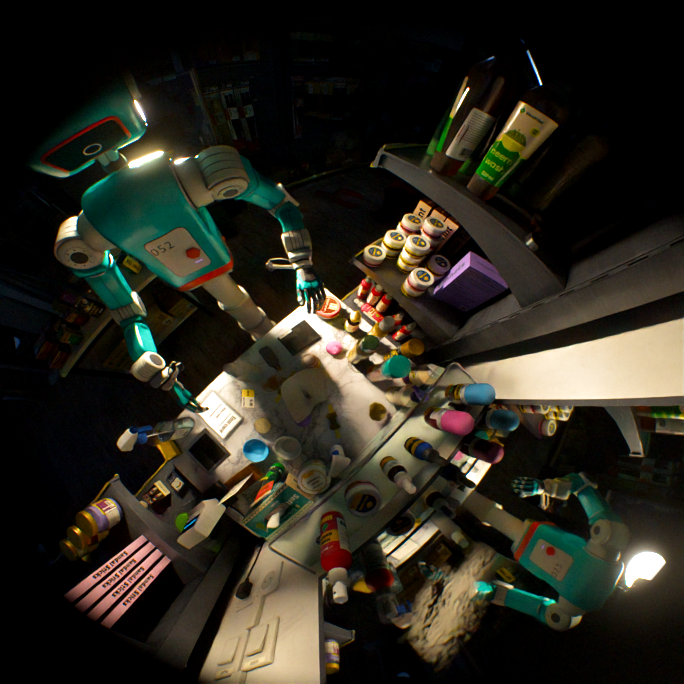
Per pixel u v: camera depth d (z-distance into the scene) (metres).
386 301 0.680
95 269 0.184
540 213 0.225
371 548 0.198
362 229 1.908
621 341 0.135
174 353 1.341
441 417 0.274
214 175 0.185
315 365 0.561
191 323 1.418
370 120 1.836
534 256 0.186
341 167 2.036
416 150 0.215
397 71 0.988
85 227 0.123
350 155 1.869
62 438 0.884
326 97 1.017
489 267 0.349
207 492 0.447
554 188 0.176
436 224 0.379
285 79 0.710
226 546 0.353
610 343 0.151
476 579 0.086
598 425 0.108
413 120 1.647
